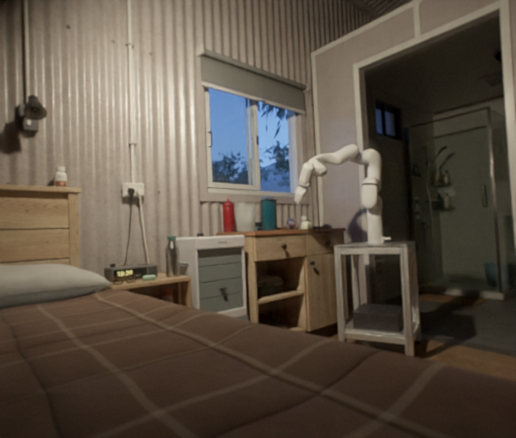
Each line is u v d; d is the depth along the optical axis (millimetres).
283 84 2919
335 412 385
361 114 2832
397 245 2058
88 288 1307
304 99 3127
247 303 2172
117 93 2030
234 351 591
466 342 2328
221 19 2562
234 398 427
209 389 455
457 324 2753
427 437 333
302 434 347
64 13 1862
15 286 1173
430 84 3892
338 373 468
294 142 3073
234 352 587
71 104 1854
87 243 1867
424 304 3497
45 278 1236
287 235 2303
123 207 2020
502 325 2684
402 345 2328
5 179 1658
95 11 1968
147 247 2100
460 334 2501
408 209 4262
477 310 3171
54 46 1818
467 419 354
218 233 2378
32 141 1732
